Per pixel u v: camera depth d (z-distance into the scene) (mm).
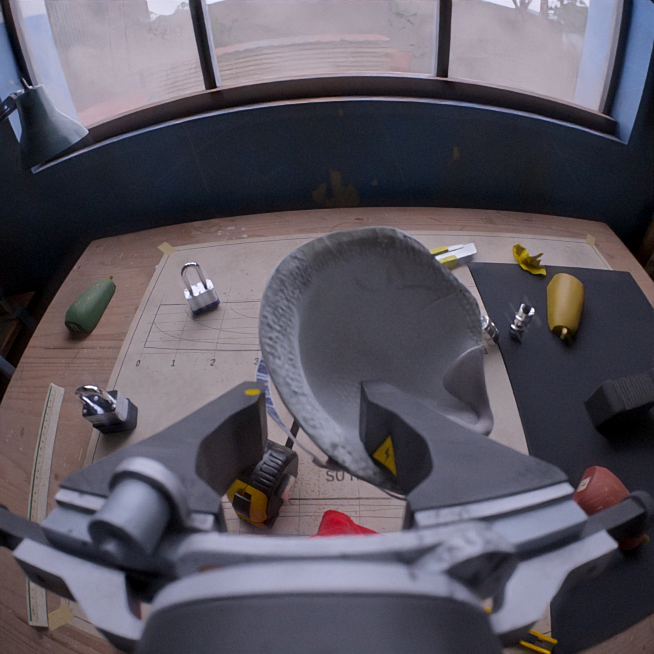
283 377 115
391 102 488
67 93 566
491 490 62
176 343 412
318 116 515
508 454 74
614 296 410
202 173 596
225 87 514
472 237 517
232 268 499
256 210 673
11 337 681
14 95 285
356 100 489
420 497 63
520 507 55
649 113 376
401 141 548
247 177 610
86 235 688
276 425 335
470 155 557
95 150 521
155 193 622
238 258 514
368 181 620
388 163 587
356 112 507
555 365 345
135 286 496
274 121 520
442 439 86
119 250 575
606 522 50
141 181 595
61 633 173
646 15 216
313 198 652
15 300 769
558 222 551
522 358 357
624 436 271
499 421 315
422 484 67
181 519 53
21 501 267
